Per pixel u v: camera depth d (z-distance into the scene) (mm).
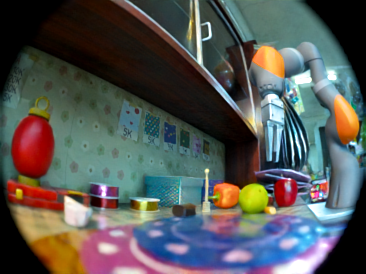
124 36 304
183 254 106
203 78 466
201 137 921
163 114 684
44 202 188
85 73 407
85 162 393
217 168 1047
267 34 1871
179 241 137
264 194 317
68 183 341
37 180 201
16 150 164
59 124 339
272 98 480
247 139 1057
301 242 92
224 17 997
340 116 454
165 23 574
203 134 944
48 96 311
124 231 166
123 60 386
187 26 590
